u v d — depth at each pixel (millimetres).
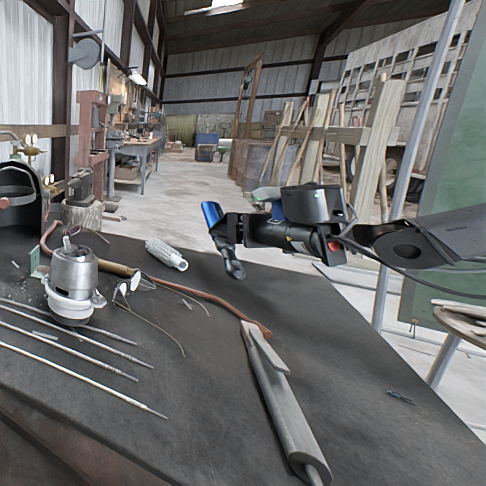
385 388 505
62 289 571
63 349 519
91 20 4512
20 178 1069
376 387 505
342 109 3250
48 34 3246
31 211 1082
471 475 405
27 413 1064
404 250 515
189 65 15635
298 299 710
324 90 13360
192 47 15400
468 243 475
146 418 421
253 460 389
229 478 369
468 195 1307
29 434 976
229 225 672
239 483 366
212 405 446
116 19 5873
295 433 389
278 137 4603
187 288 692
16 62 2658
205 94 15515
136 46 8237
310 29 13669
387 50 5558
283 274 816
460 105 1280
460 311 1052
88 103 2822
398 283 2461
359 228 570
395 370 541
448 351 1112
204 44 15132
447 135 1301
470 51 1255
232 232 666
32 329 566
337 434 429
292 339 585
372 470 396
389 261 517
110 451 969
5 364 493
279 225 608
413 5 12236
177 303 660
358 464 399
